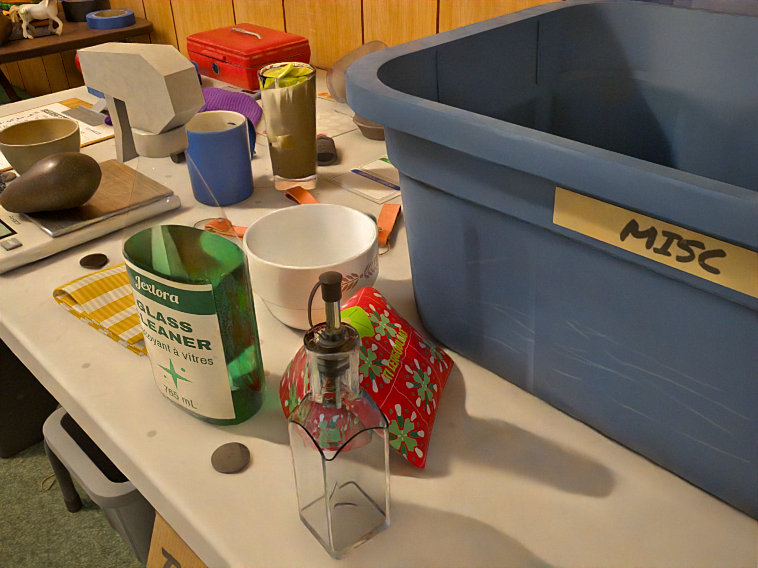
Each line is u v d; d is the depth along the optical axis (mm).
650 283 415
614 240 412
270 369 588
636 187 371
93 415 548
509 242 489
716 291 380
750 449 420
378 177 909
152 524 1183
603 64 741
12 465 1492
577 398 509
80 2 1722
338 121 1094
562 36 713
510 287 513
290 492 477
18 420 1484
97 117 1118
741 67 664
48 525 1358
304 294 580
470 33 621
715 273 375
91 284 659
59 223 767
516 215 460
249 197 872
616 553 431
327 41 1339
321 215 668
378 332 525
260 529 452
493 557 431
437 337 603
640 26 716
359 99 504
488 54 639
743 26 651
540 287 482
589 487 475
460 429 524
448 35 617
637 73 733
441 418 534
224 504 470
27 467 1486
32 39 1602
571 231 433
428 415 513
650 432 472
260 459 503
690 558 427
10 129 903
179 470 496
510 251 495
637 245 402
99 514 1377
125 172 881
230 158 820
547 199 435
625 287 430
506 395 554
